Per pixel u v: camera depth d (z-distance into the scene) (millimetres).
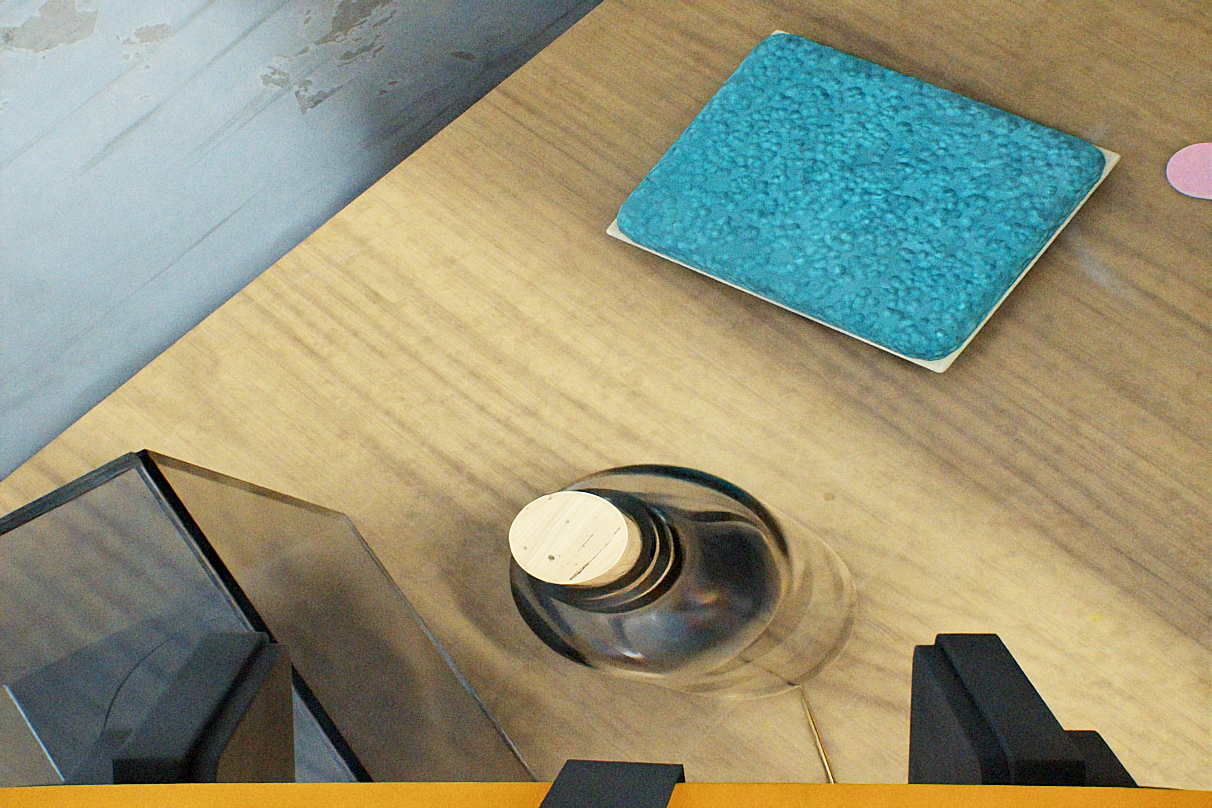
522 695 367
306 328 399
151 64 379
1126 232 363
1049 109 374
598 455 376
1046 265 365
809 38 390
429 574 378
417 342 392
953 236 355
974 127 359
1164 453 350
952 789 120
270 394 397
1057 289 364
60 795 119
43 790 120
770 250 362
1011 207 353
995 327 364
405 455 386
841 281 357
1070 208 356
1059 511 352
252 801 118
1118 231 364
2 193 382
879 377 367
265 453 394
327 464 390
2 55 351
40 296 417
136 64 376
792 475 366
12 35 348
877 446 364
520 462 380
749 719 355
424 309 394
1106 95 372
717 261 366
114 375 460
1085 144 355
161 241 428
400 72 434
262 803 118
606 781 119
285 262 405
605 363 381
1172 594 343
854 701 352
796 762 351
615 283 386
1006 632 348
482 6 433
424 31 427
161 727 163
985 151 358
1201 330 355
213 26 381
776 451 368
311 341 398
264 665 184
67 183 392
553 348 385
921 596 354
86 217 405
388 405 390
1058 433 356
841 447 365
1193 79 368
